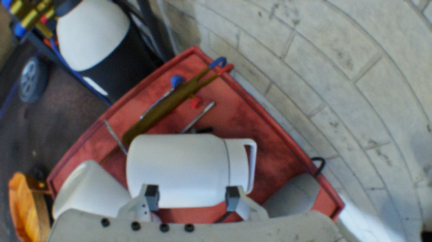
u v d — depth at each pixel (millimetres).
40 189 819
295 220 97
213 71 331
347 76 183
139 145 184
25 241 559
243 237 87
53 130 1154
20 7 82
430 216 87
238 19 288
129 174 167
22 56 1725
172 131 298
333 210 245
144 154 177
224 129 296
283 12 198
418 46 63
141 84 316
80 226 71
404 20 63
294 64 261
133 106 315
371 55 129
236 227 94
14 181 733
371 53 128
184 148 189
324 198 253
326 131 299
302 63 244
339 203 239
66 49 248
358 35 129
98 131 303
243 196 131
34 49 1678
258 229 92
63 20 203
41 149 1102
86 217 79
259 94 440
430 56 53
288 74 293
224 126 298
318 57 207
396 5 60
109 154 271
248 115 302
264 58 318
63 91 1275
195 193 179
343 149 280
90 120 1162
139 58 420
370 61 136
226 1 270
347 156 279
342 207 235
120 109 315
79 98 1232
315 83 249
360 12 106
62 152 1090
